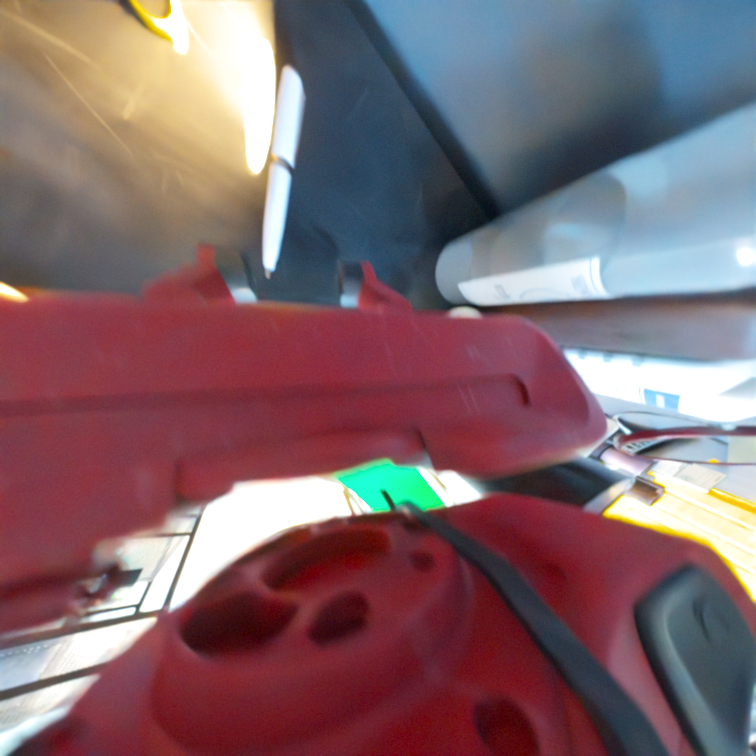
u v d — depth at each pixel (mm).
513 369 77
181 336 53
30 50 97
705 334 136
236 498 1403
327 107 138
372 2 132
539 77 131
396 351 67
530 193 195
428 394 66
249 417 51
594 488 141
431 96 162
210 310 58
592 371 261
